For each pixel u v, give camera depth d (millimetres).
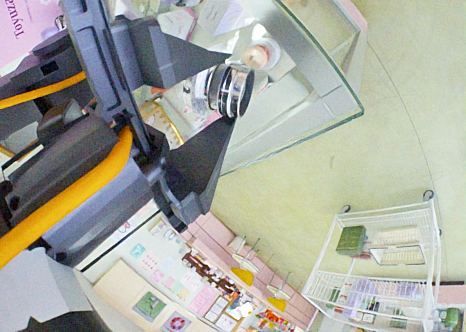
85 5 53
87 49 64
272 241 2721
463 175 617
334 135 1108
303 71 140
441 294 887
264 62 480
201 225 3329
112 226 76
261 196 2096
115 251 2771
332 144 1155
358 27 331
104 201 68
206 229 3349
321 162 1300
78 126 74
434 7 394
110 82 78
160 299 2683
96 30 60
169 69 69
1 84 103
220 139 148
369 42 678
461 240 743
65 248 57
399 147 852
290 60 502
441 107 586
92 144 69
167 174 134
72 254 60
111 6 1409
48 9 197
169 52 66
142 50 66
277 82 187
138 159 90
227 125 157
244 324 3333
